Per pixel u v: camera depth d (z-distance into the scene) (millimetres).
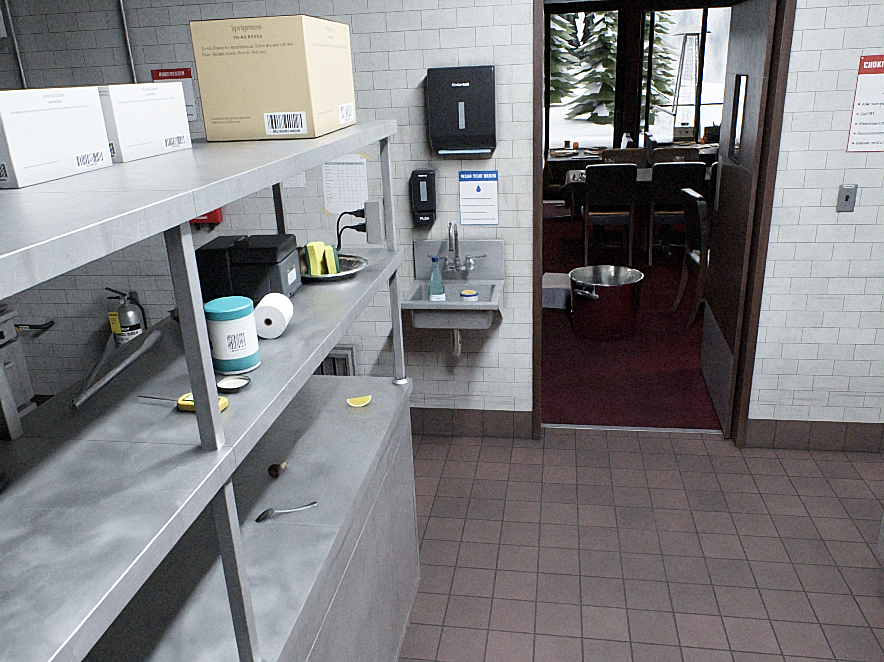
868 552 2752
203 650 1209
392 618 2081
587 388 4240
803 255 3168
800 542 2825
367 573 1796
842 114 2950
